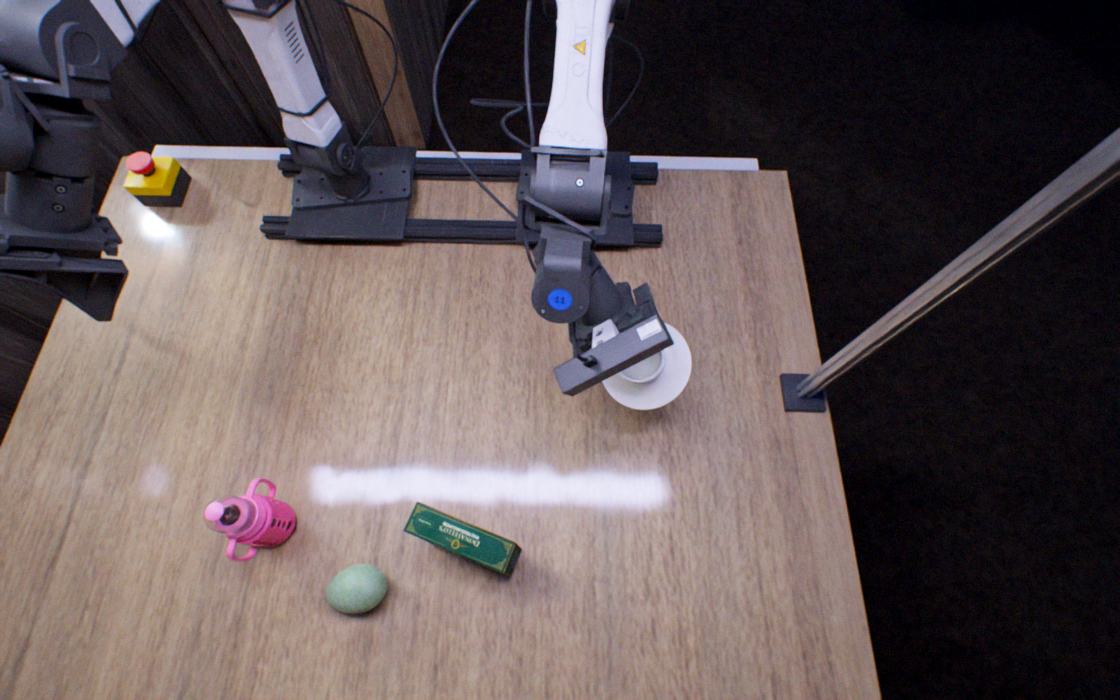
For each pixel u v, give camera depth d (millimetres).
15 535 754
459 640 708
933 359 1709
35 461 793
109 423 816
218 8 1524
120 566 739
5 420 1046
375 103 1817
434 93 559
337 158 811
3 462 792
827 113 2104
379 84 1745
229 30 1585
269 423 818
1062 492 1553
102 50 447
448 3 2332
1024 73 2194
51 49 419
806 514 772
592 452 804
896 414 1639
